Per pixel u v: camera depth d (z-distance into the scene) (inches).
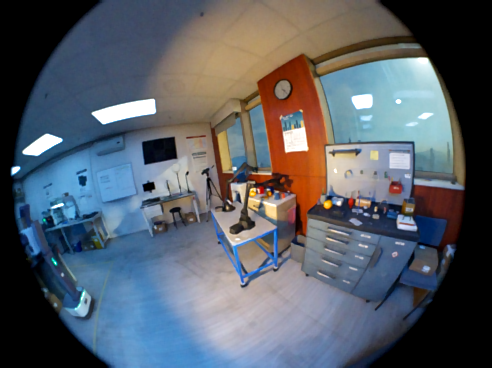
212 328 23.58
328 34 18.64
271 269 51.60
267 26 21.91
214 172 144.10
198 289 42.79
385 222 17.72
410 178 14.88
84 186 62.88
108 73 20.44
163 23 13.29
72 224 40.11
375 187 27.58
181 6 9.17
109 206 81.35
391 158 20.77
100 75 18.10
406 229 10.61
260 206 62.96
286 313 26.87
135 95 45.88
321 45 26.50
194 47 29.57
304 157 54.27
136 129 92.22
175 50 28.01
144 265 54.62
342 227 26.71
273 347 14.36
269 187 68.51
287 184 66.49
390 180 21.82
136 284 38.26
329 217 30.88
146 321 19.70
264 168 90.25
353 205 32.48
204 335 20.21
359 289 18.55
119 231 86.54
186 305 33.17
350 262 23.64
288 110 54.33
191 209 131.64
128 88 37.33
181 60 35.05
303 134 51.55
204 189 138.82
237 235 43.89
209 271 54.86
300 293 33.98
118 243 73.49
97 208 72.59
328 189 44.99
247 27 22.77
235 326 24.61
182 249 74.68
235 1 10.88
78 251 40.58
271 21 19.23
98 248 56.97
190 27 18.98
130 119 69.33
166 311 27.99
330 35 18.74
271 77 55.13
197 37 24.63
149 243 80.06
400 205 18.58
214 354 12.74
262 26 22.09
